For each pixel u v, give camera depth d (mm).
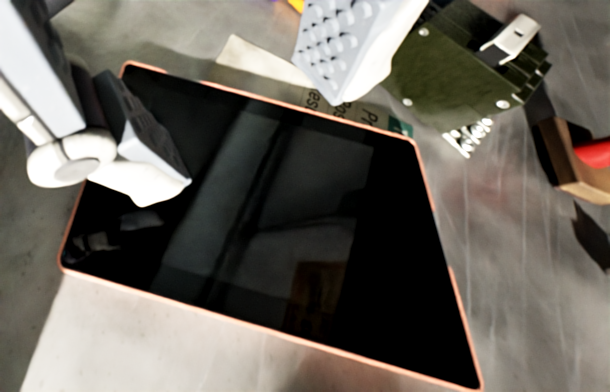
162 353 142
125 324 146
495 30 213
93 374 136
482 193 209
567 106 266
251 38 261
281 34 269
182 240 157
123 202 164
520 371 157
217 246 158
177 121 193
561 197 216
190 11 270
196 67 237
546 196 214
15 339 138
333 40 59
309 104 230
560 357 162
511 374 155
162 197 67
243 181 178
